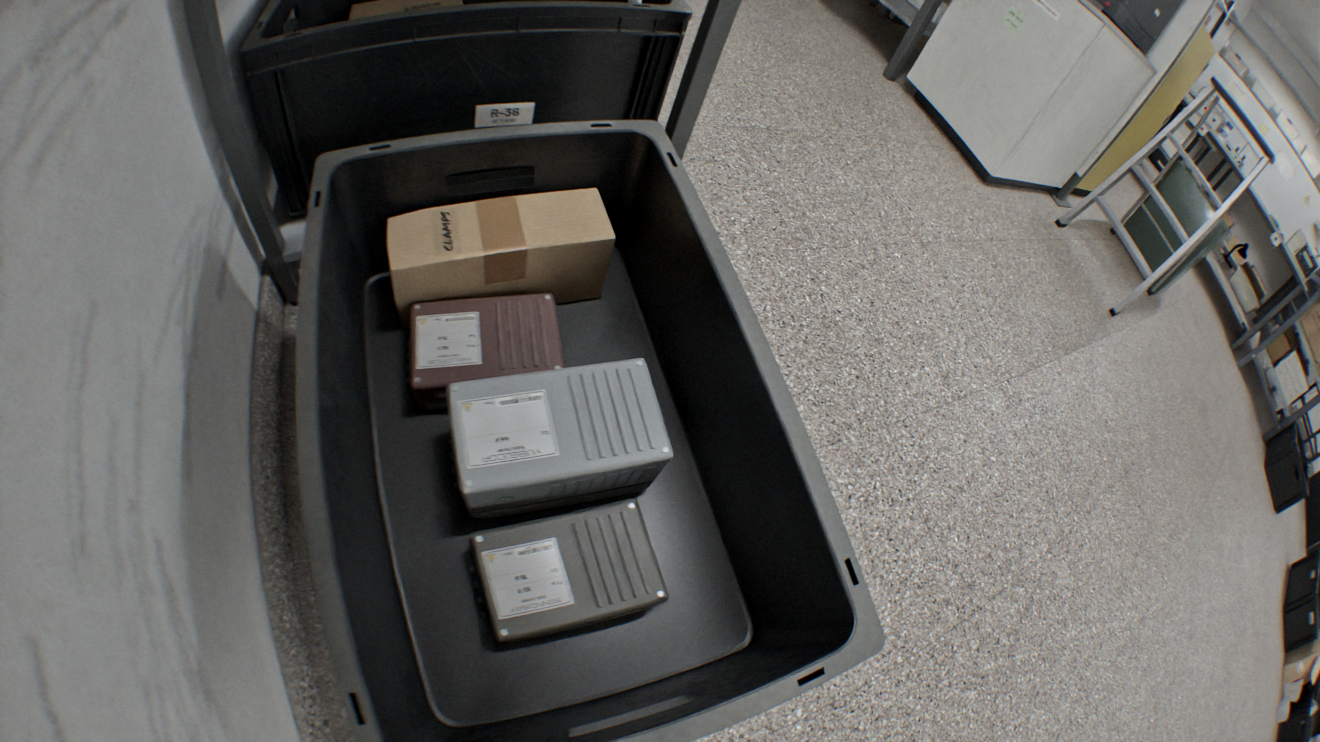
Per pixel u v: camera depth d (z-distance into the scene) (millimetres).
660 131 595
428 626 456
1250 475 1375
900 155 1424
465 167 550
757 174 1178
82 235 210
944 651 712
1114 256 1678
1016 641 740
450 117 669
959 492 879
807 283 1039
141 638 200
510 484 451
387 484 519
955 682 684
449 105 651
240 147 471
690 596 539
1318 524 1397
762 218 1103
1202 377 1541
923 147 1505
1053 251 1459
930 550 806
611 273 729
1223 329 2066
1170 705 680
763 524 489
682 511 587
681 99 689
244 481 503
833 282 1060
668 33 646
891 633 716
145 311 319
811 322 990
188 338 409
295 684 425
